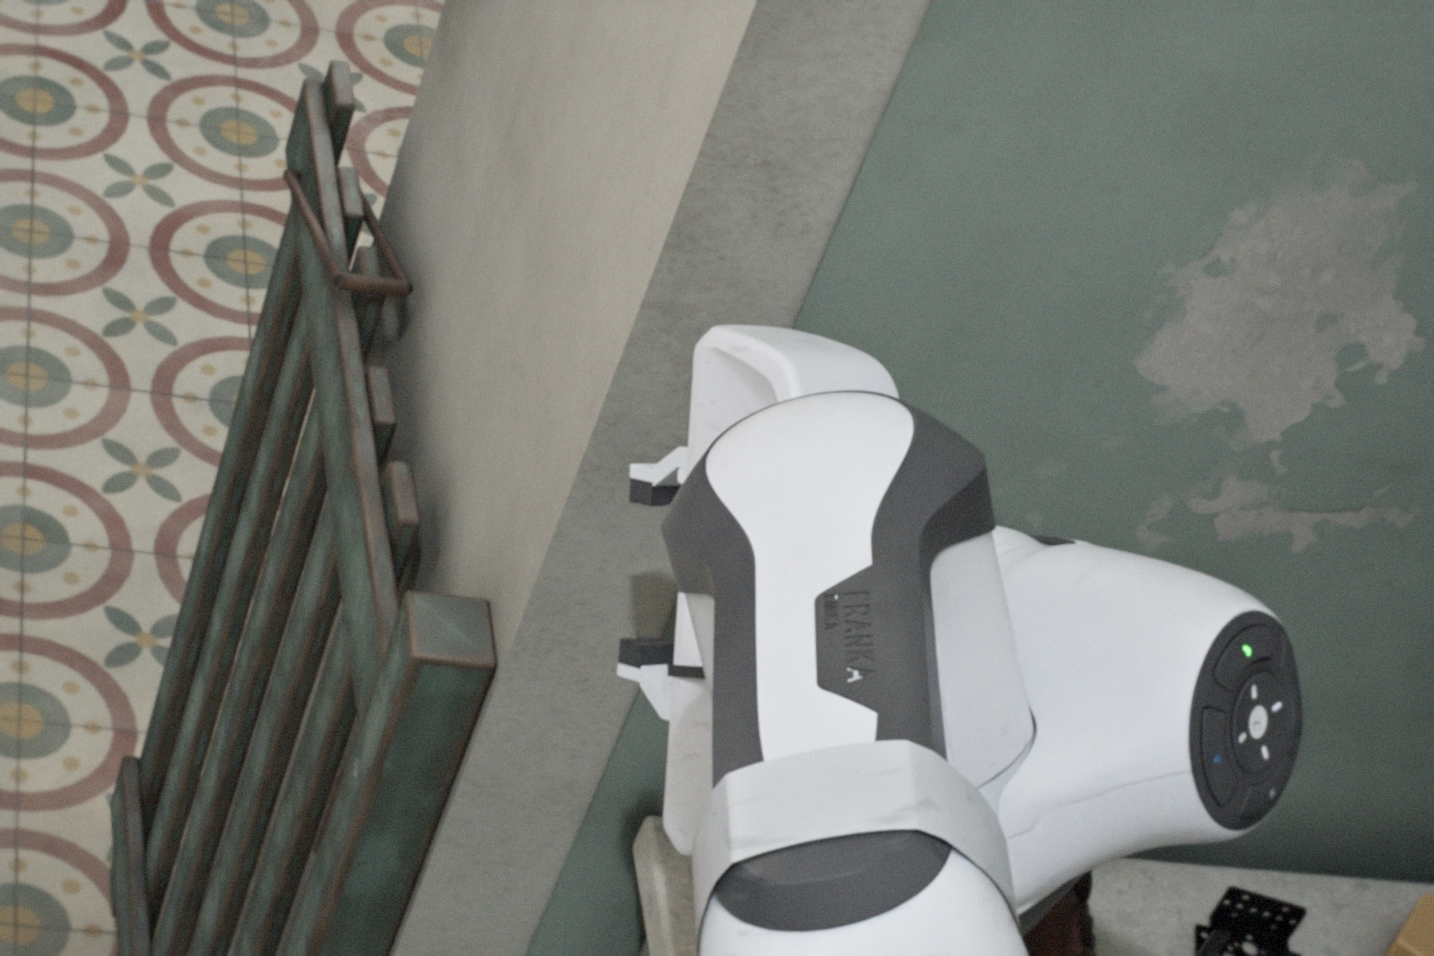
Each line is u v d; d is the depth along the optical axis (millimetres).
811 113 1147
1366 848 1524
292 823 1607
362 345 1588
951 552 878
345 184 1650
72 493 2508
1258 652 930
